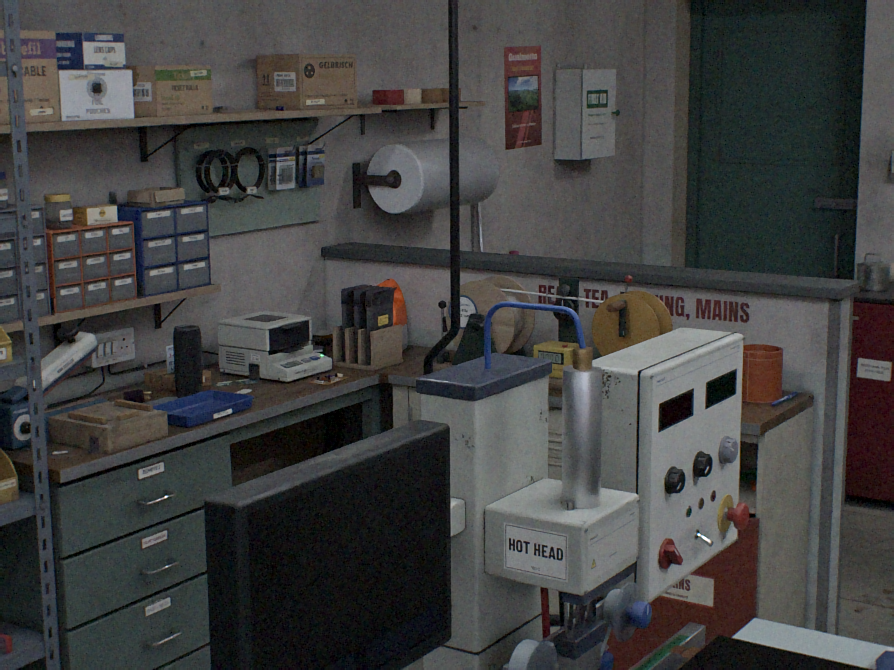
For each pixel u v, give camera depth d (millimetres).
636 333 3767
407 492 1507
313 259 4574
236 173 4087
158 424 3358
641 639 3753
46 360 3382
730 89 6379
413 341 4476
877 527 5354
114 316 3881
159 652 3445
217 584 1313
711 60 6407
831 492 3794
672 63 6321
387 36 4787
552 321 4181
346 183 4678
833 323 3705
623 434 1969
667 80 6348
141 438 3316
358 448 1465
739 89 6356
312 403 3822
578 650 1753
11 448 3266
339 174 4643
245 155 4228
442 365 4077
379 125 4798
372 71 4736
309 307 4581
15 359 3056
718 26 6363
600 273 4044
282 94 4165
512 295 4055
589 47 5964
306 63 4119
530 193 5676
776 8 6203
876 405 5488
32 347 3045
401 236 4967
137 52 3857
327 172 4590
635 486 1972
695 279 3883
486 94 5334
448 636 1604
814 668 2053
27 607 3255
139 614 3375
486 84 5328
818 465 3793
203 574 3562
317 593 1393
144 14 3865
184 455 3451
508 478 1792
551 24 5684
